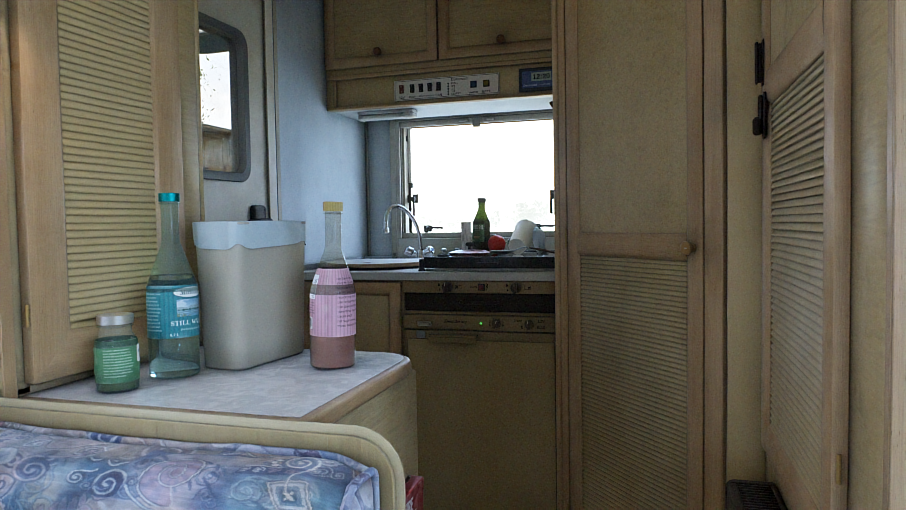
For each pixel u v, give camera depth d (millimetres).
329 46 2518
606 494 1752
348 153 2735
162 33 1191
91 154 1050
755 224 1316
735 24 1308
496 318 2119
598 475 1784
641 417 1619
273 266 1156
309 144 2424
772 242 1176
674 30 1467
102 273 1072
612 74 1668
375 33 2472
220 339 1099
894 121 598
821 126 819
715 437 1389
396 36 2449
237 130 2046
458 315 2158
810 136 894
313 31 2455
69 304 1011
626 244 1631
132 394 951
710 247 1384
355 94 2530
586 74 1767
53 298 978
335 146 2623
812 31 827
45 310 966
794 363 985
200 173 1335
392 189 2845
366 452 746
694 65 1406
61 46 999
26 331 948
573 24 1799
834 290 745
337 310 1082
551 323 2069
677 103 1467
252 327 1111
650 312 1573
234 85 2041
